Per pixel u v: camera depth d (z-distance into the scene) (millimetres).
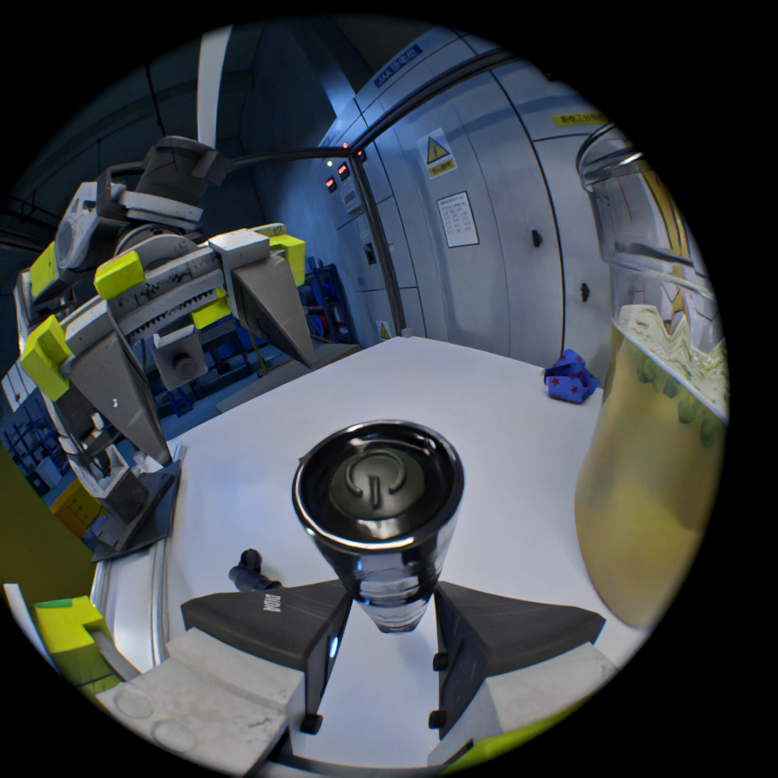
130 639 113
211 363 5445
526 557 144
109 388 59
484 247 642
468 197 566
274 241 119
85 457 205
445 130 423
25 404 3210
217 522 289
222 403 1725
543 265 479
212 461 430
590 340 434
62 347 58
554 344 567
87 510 1178
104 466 247
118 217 88
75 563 506
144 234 86
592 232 274
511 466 237
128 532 243
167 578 207
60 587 301
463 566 165
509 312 688
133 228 102
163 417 3531
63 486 2337
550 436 245
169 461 61
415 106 235
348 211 1181
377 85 405
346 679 101
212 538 264
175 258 94
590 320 410
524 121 194
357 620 150
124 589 181
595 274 332
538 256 478
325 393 553
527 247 496
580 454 199
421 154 582
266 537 254
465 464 268
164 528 257
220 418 603
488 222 567
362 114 612
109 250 118
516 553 152
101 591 160
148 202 84
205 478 387
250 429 502
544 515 168
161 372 139
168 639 127
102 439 247
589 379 275
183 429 2781
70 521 988
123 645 100
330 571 201
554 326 541
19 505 314
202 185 107
